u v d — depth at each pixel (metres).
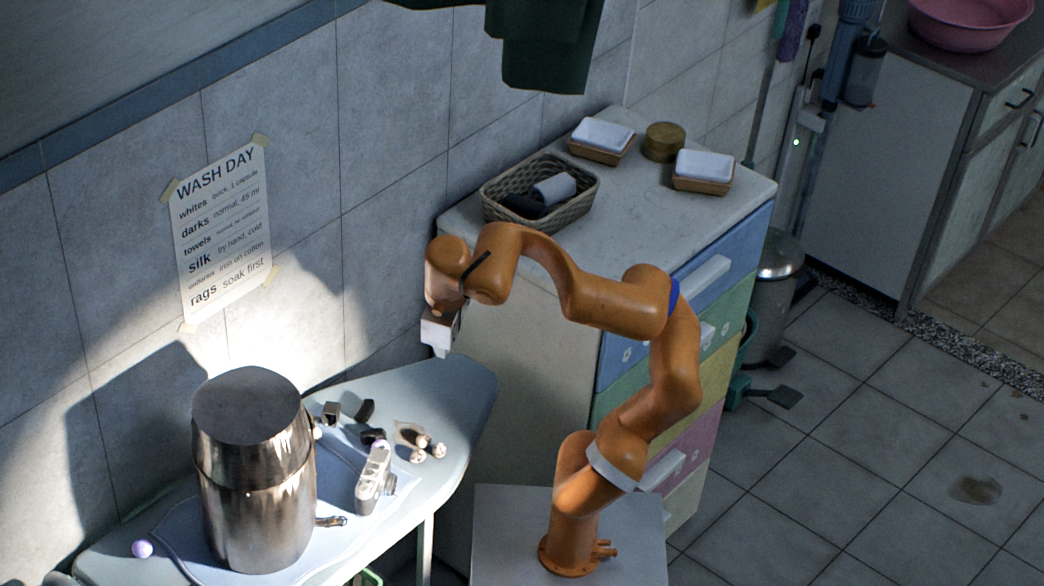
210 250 2.419
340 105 2.467
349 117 2.503
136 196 2.221
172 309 2.431
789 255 3.892
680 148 2.960
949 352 4.176
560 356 2.830
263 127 2.352
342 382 2.956
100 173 2.138
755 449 3.918
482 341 2.986
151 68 2.110
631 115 3.093
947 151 3.833
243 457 2.321
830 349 4.189
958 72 3.679
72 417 2.391
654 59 3.205
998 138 3.942
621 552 2.816
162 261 2.347
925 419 3.997
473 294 2.301
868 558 3.661
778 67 3.710
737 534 3.714
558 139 3.033
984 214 4.259
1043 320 4.279
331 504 2.649
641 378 2.936
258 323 2.633
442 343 2.470
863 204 4.123
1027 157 4.276
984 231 4.345
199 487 2.447
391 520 2.626
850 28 3.631
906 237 4.081
